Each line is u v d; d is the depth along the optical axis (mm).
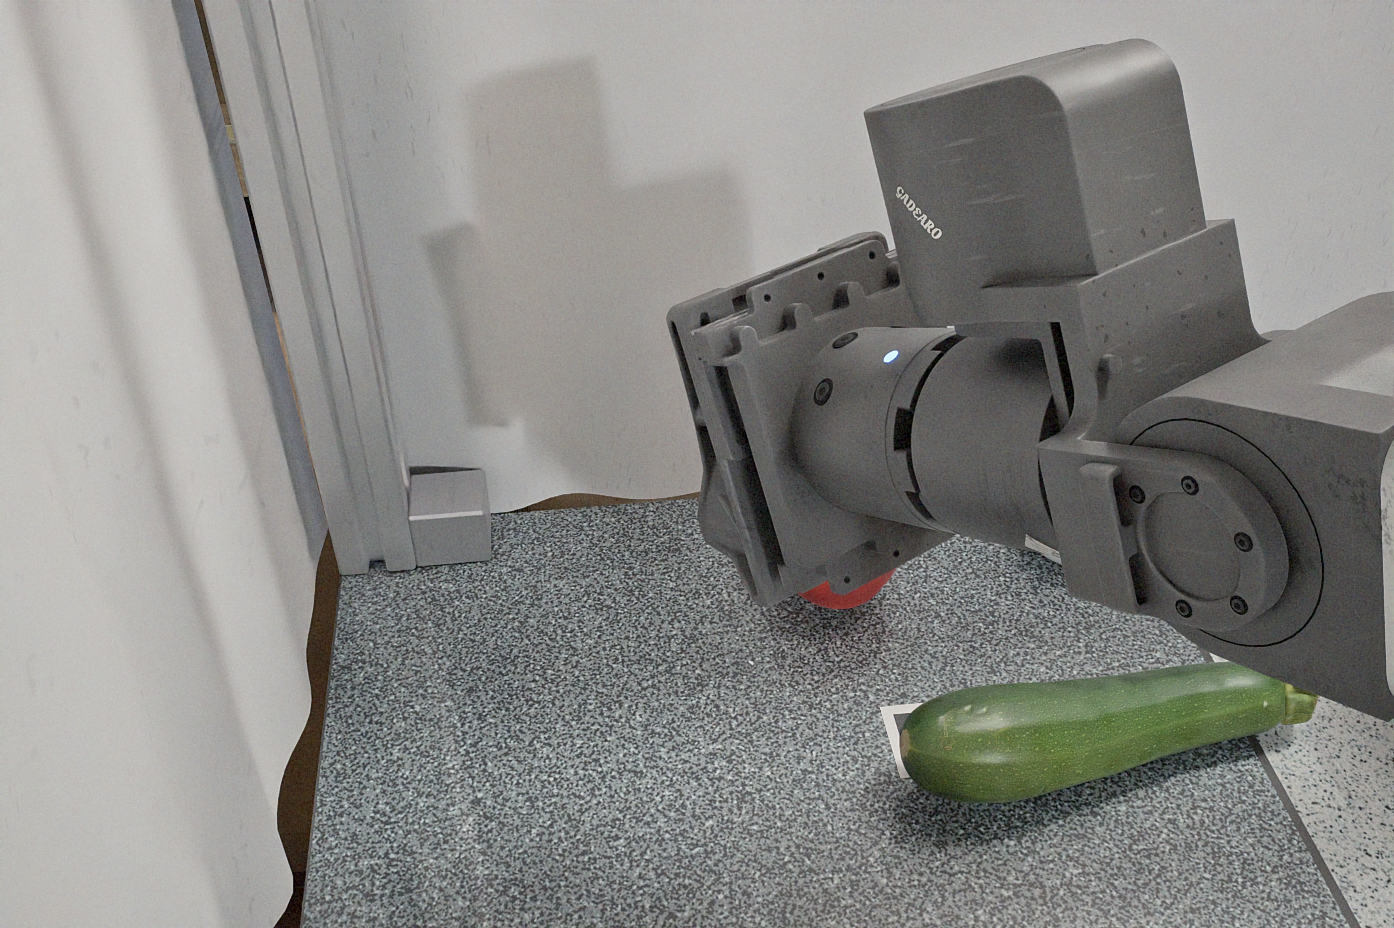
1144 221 289
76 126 411
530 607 694
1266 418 241
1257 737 628
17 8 357
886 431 357
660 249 658
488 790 606
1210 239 298
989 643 673
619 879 571
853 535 412
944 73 620
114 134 435
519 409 710
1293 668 258
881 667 661
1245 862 576
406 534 697
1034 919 556
